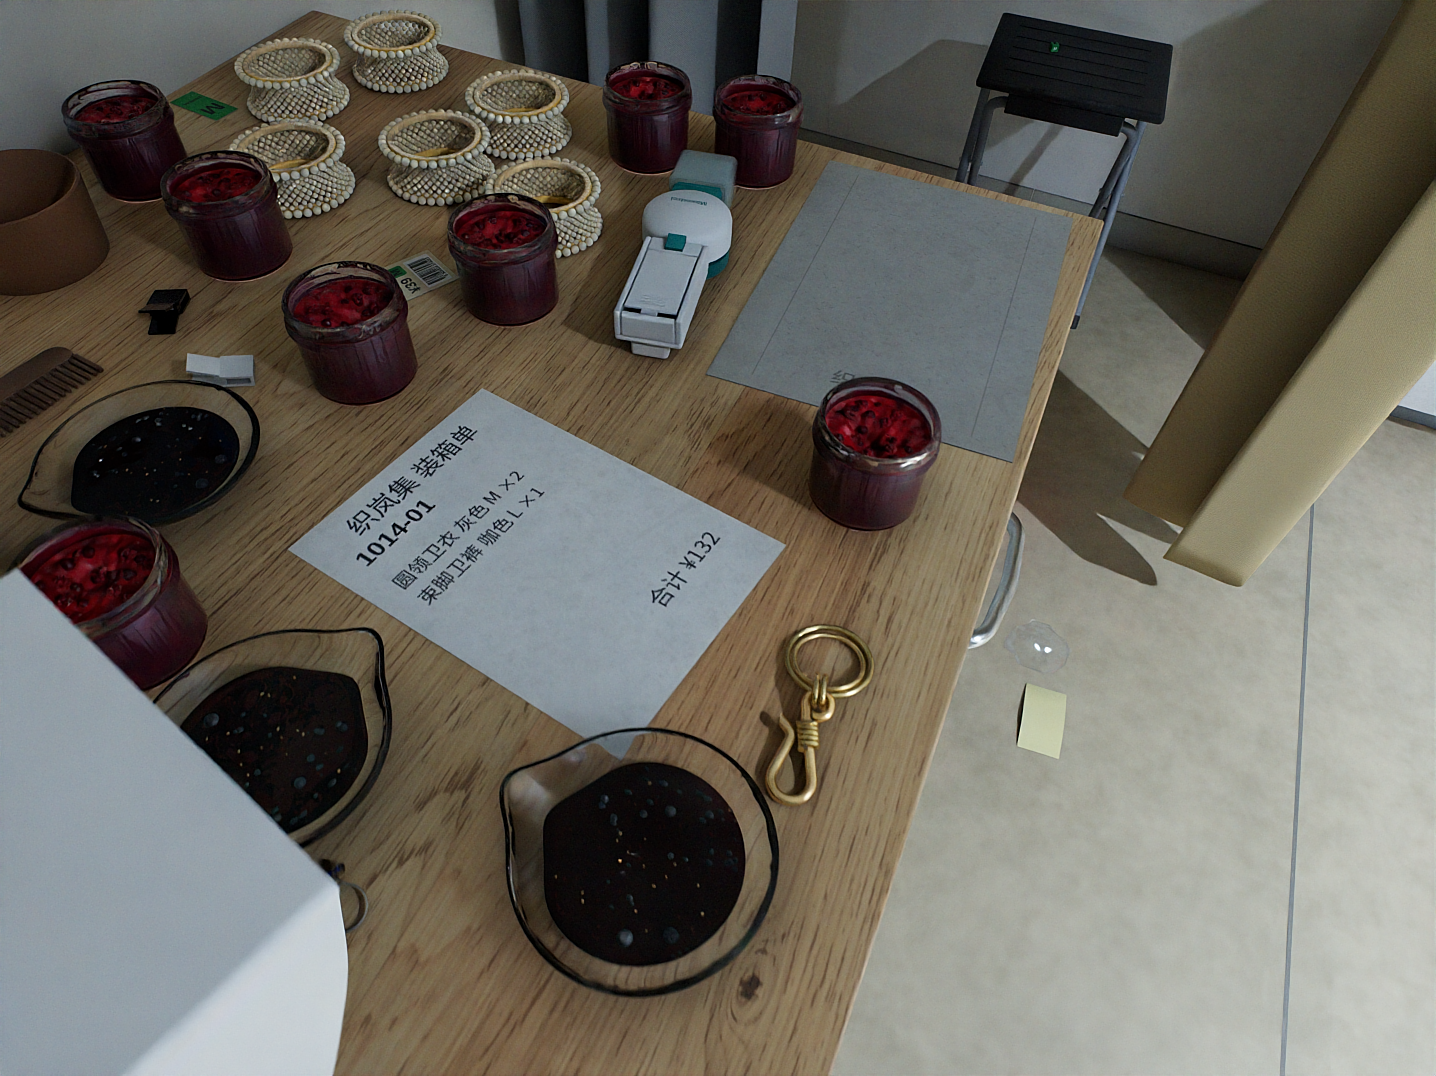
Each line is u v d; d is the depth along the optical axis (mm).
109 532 429
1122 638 1497
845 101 2180
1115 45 1751
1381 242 1080
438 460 530
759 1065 352
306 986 151
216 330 589
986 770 1346
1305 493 1260
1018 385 592
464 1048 351
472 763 420
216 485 490
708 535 506
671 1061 352
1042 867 1263
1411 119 986
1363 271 1110
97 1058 127
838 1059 1110
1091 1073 1113
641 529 507
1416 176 1020
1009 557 650
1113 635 1499
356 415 549
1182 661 1475
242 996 137
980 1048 1124
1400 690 1461
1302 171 1907
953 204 714
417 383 568
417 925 377
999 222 702
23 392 547
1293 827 1314
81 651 165
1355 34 1714
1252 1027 1153
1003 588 632
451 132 707
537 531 502
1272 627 1524
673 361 591
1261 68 1809
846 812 415
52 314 591
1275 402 1191
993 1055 1120
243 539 491
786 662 455
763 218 692
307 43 754
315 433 539
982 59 1997
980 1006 1153
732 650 463
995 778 1339
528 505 513
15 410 537
